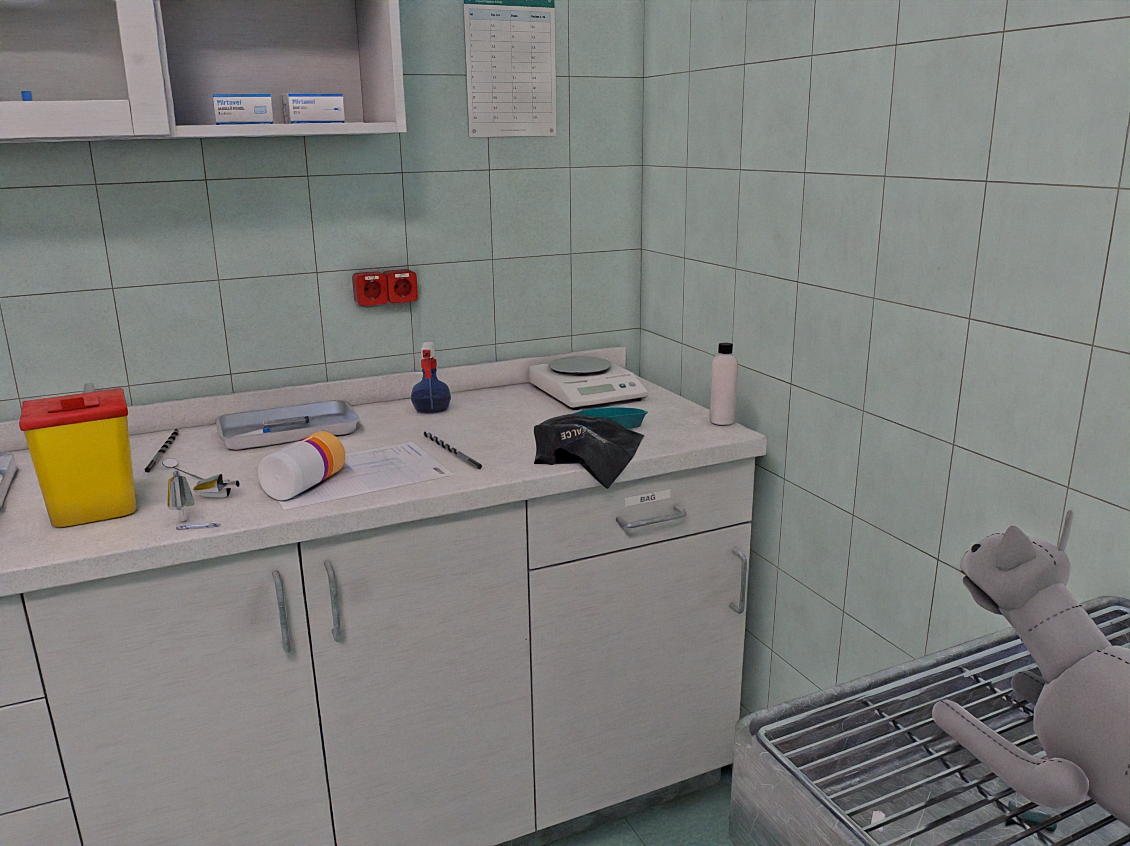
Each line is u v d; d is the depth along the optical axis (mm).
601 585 1694
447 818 1697
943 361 1362
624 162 2094
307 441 1488
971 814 946
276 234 1816
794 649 1823
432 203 1932
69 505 1346
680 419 1835
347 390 1949
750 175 1738
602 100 2028
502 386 2101
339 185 1841
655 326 2165
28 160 1599
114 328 1738
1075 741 763
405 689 1578
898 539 1504
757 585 1916
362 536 1461
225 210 1763
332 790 1573
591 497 1629
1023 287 1213
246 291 1823
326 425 1736
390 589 1510
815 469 1682
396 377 1988
